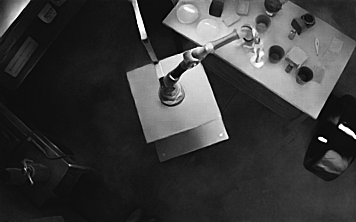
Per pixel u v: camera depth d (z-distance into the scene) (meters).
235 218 2.529
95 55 3.039
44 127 2.902
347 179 2.506
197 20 2.114
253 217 2.516
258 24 2.055
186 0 2.163
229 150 2.680
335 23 2.880
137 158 2.740
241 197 2.569
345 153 1.969
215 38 2.066
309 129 2.653
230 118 2.750
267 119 2.714
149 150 2.748
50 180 2.195
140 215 2.554
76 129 2.864
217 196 2.591
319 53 1.970
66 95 2.962
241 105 2.769
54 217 1.982
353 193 2.469
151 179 2.682
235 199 2.570
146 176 2.693
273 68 1.975
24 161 2.029
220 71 2.594
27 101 2.992
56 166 2.218
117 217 2.624
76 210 2.671
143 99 2.093
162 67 2.138
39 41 2.900
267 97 2.500
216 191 2.603
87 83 2.971
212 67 2.610
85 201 2.685
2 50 2.340
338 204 2.461
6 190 2.037
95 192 2.698
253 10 2.094
